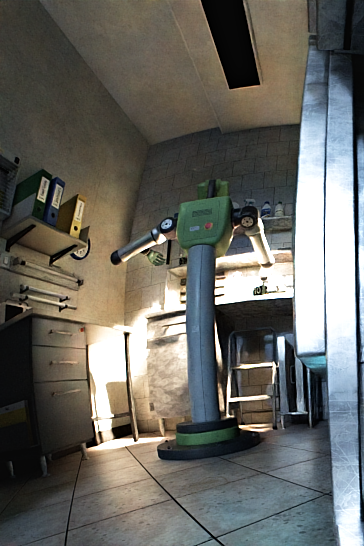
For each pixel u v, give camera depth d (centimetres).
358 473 27.4
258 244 129.1
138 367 202.0
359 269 26.8
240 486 78.4
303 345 28.7
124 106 76.7
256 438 135.4
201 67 67.3
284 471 92.3
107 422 180.7
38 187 47.8
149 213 162.3
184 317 157.9
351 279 22.7
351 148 18.6
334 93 15.7
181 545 46.4
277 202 180.5
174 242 176.8
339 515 28.3
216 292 192.5
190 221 97.9
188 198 165.5
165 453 111.0
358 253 26.3
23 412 72.2
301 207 24.3
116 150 99.6
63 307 112.0
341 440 26.4
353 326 23.9
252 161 163.3
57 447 92.9
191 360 117.7
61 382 93.1
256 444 135.4
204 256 105.5
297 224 24.9
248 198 175.5
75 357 100.8
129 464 106.3
